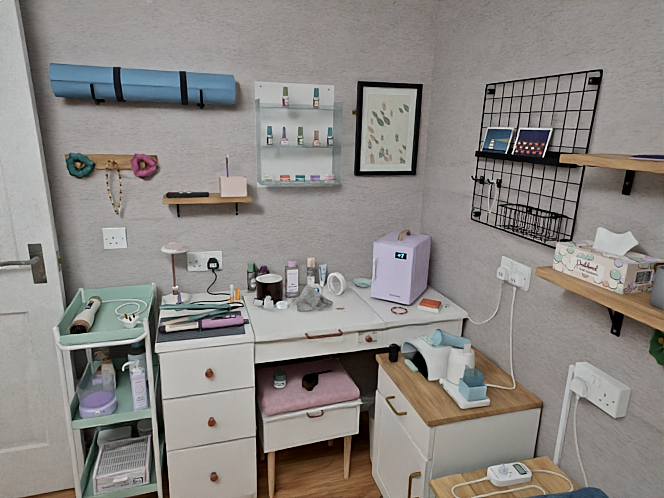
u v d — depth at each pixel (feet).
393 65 6.600
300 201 6.741
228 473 5.712
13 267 5.397
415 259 6.160
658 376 3.734
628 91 3.841
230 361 5.318
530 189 4.973
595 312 4.264
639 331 3.862
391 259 6.213
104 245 6.107
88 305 5.583
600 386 4.119
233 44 5.933
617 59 3.924
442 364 5.214
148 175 6.057
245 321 5.669
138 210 6.137
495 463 4.952
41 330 5.658
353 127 6.673
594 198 4.202
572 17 4.347
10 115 4.989
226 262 6.668
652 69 3.645
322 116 6.489
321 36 6.214
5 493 6.093
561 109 4.514
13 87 4.930
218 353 5.248
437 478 4.544
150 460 6.057
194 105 5.991
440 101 6.634
